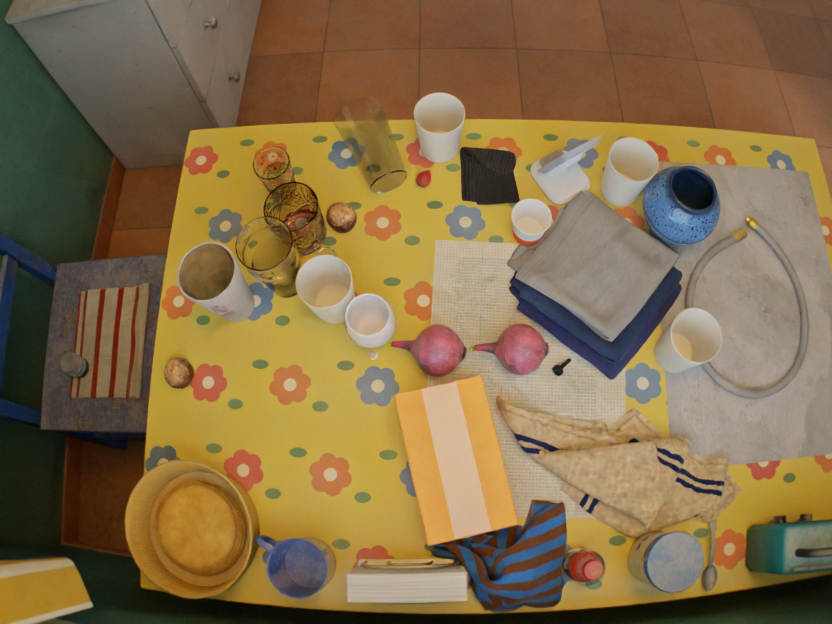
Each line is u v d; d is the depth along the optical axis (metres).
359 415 0.919
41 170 1.454
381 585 0.722
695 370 0.921
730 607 0.824
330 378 0.938
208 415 0.924
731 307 0.951
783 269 0.968
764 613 0.737
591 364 0.931
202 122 1.712
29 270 1.259
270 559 0.777
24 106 1.342
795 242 0.984
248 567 0.849
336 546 0.858
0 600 0.449
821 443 0.871
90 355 1.264
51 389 1.244
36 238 1.450
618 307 0.921
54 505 1.472
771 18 2.097
